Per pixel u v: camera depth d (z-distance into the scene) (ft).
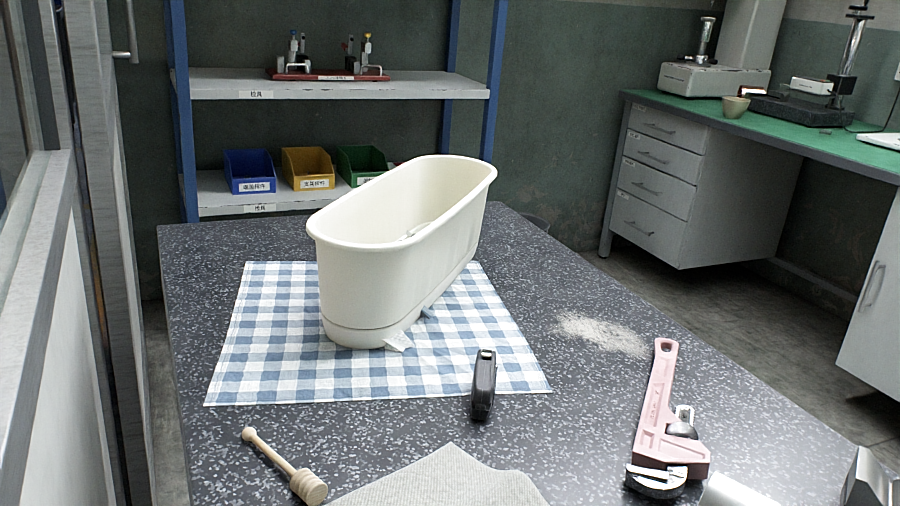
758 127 7.811
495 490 1.757
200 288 2.792
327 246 2.280
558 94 9.542
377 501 1.761
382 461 1.912
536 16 8.932
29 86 3.050
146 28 7.149
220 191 7.275
